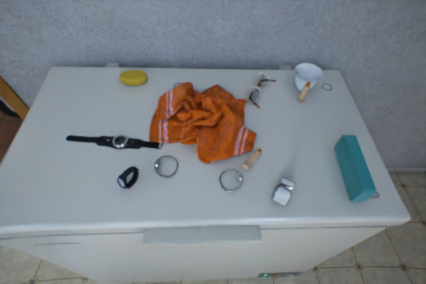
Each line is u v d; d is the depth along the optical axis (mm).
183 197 608
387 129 1340
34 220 562
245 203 608
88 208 583
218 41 886
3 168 628
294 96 822
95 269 939
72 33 840
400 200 635
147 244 563
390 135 1385
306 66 828
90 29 831
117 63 891
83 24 817
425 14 856
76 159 652
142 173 639
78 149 669
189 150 685
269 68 988
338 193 637
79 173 630
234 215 590
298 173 662
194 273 1095
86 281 1259
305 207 611
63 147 670
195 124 685
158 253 788
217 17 817
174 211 588
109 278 1103
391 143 1448
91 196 599
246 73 874
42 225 558
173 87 817
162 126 715
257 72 879
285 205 587
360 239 754
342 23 852
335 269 1349
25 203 582
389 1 808
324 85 859
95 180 622
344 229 665
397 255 1409
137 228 578
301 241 745
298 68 821
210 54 926
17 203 581
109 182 621
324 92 840
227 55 932
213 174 647
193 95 771
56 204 584
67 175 626
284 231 659
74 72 831
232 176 647
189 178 637
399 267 1376
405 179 1680
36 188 603
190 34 860
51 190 602
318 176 661
